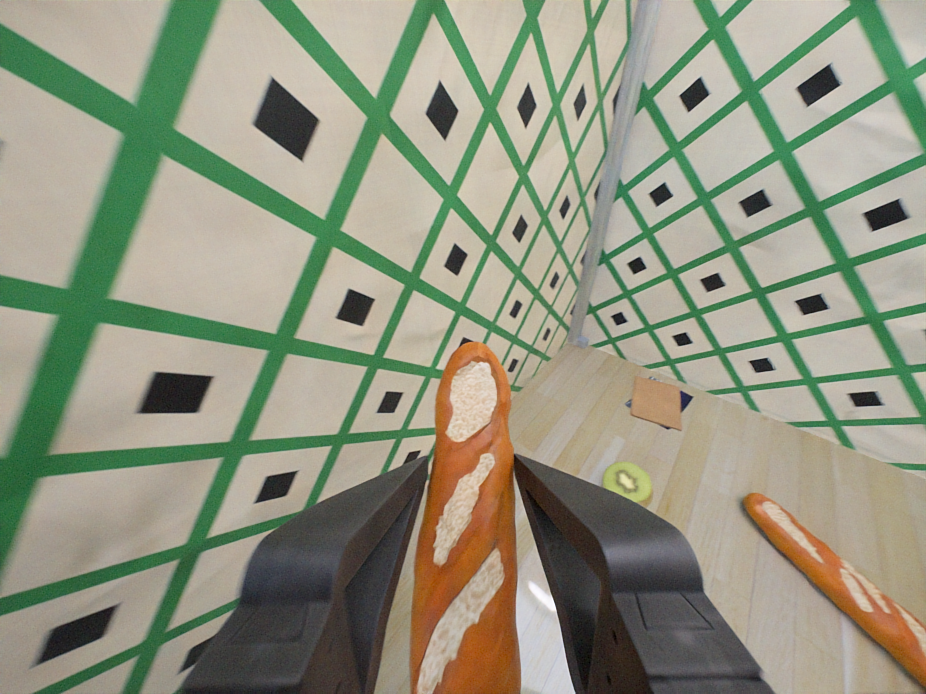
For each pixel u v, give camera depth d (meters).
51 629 0.147
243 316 0.155
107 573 0.155
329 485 0.254
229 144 0.126
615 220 0.454
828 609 0.283
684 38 0.317
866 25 0.250
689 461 0.403
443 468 0.121
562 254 0.426
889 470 0.381
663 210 0.407
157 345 0.134
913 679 0.248
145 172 0.112
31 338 0.108
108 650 0.171
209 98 0.117
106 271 0.114
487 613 0.101
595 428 0.452
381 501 0.083
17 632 0.138
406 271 0.224
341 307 0.195
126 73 0.101
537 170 0.299
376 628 0.079
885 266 0.307
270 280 0.158
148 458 0.149
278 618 0.055
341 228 0.175
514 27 0.210
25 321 0.105
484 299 0.320
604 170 0.413
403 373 0.268
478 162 0.235
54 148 0.096
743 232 0.365
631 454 0.416
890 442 0.376
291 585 0.058
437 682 0.094
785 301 0.372
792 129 0.301
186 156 0.118
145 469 0.150
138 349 0.130
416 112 0.181
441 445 0.127
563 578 0.089
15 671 0.143
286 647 0.051
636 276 0.476
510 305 0.369
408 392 0.285
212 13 0.109
